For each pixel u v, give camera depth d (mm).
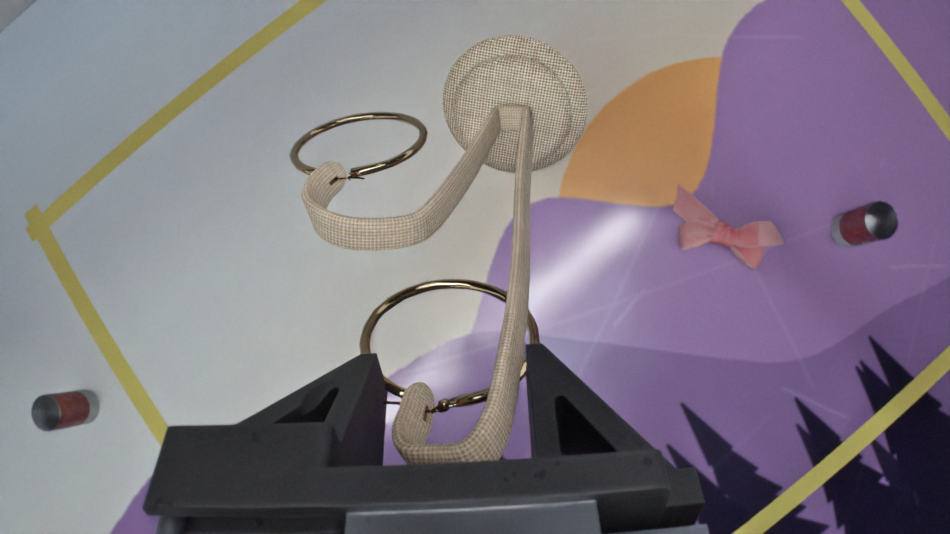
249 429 108
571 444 150
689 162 575
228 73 592
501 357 151
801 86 580
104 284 575
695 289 563
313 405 134
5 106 596
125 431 561
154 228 579
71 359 568
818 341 556
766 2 589
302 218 577
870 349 554
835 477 544
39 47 601
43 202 584
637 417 554
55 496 556
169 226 579
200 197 581
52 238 580
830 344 556
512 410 147
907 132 573
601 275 566
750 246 552
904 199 567
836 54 582
